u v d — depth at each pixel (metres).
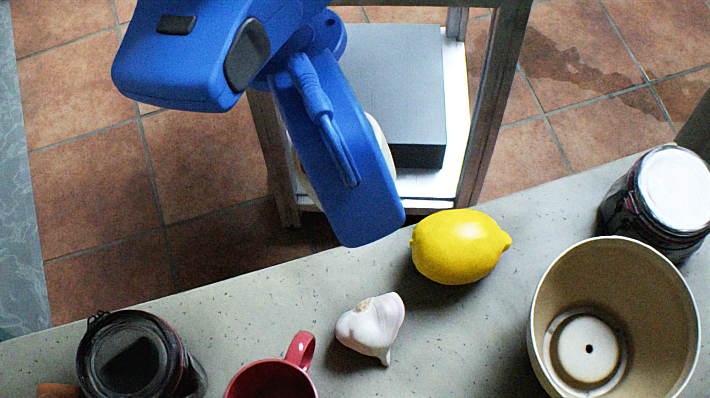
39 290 1.674
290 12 0.324
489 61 0.930
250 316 0.748
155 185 1.713
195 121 1.753
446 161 1.398
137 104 1.815
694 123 0.815
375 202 0.343
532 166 1.498
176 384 0.654
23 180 1.804
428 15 1.711
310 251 1.556
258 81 0.383
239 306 0.755
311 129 0.333
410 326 0.702
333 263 0.748
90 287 1.650
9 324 1.658
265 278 0.760
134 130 1.785
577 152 1.481
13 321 1.658
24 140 1.855
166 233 1.658
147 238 1.663
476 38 1.654
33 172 1.811
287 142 1.286
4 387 0.784
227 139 1.712
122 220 1.696
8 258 1.726
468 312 0.692
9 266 1.717
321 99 0.316
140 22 0.345
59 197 1.763
